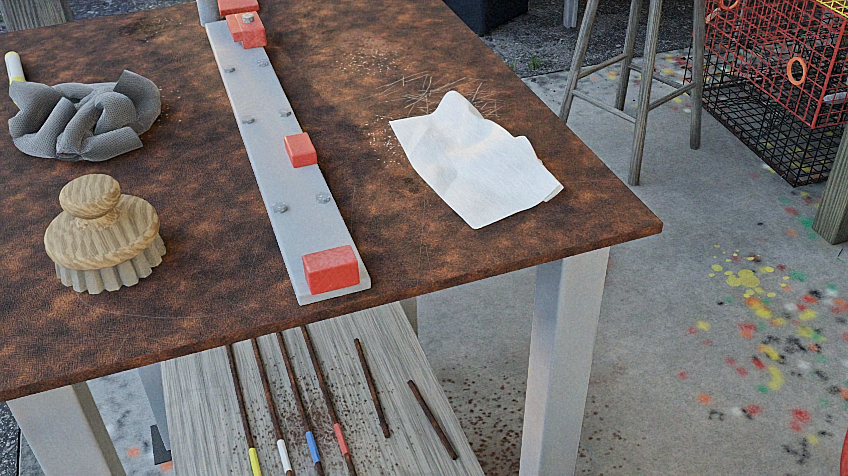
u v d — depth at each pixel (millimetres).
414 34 1038
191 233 711
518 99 895
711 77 2674
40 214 739
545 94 2676
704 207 2157
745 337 1769
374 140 831
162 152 821
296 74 954
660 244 2035
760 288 1896
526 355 1741
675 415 1602
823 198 2008
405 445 1230
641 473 1495
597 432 1573
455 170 776
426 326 1818
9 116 889
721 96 2647
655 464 1511
